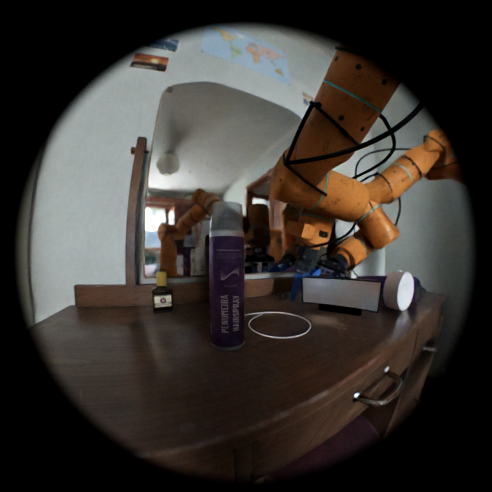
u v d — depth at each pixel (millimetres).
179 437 98
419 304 383
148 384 154
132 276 415
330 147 237
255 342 269
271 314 406
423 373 414
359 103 175
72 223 397
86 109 386
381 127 1005
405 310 355
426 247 825
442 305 720
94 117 402
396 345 221
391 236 456
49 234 366
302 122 233
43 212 355
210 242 253
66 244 390
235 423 116
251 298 566
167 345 246
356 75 151
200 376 179
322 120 217
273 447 137
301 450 156
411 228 909
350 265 554
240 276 251
